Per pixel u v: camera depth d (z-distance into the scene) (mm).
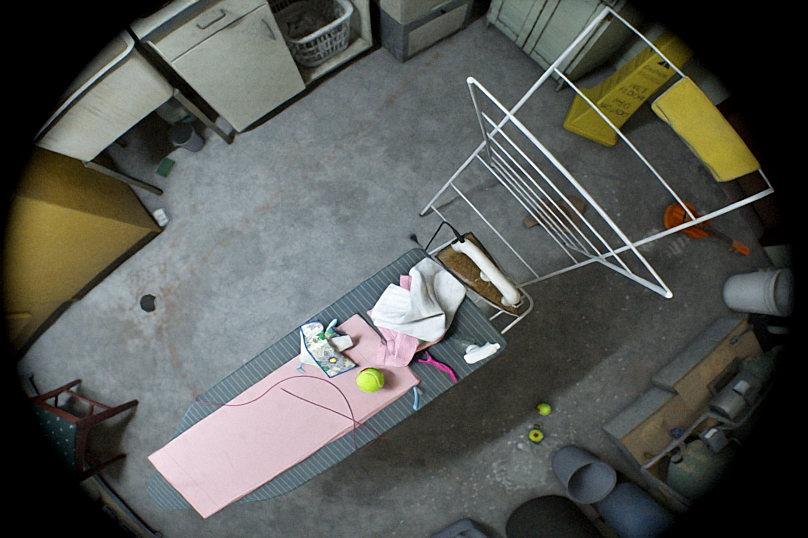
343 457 849
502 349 860
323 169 1768
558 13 1331
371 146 1773
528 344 1732
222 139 1775
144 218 1644
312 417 849
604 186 1765
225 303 1740
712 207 1762
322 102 1783
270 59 1361
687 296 1741
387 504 1697
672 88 662
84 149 1166
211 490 840
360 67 1792
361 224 1756
